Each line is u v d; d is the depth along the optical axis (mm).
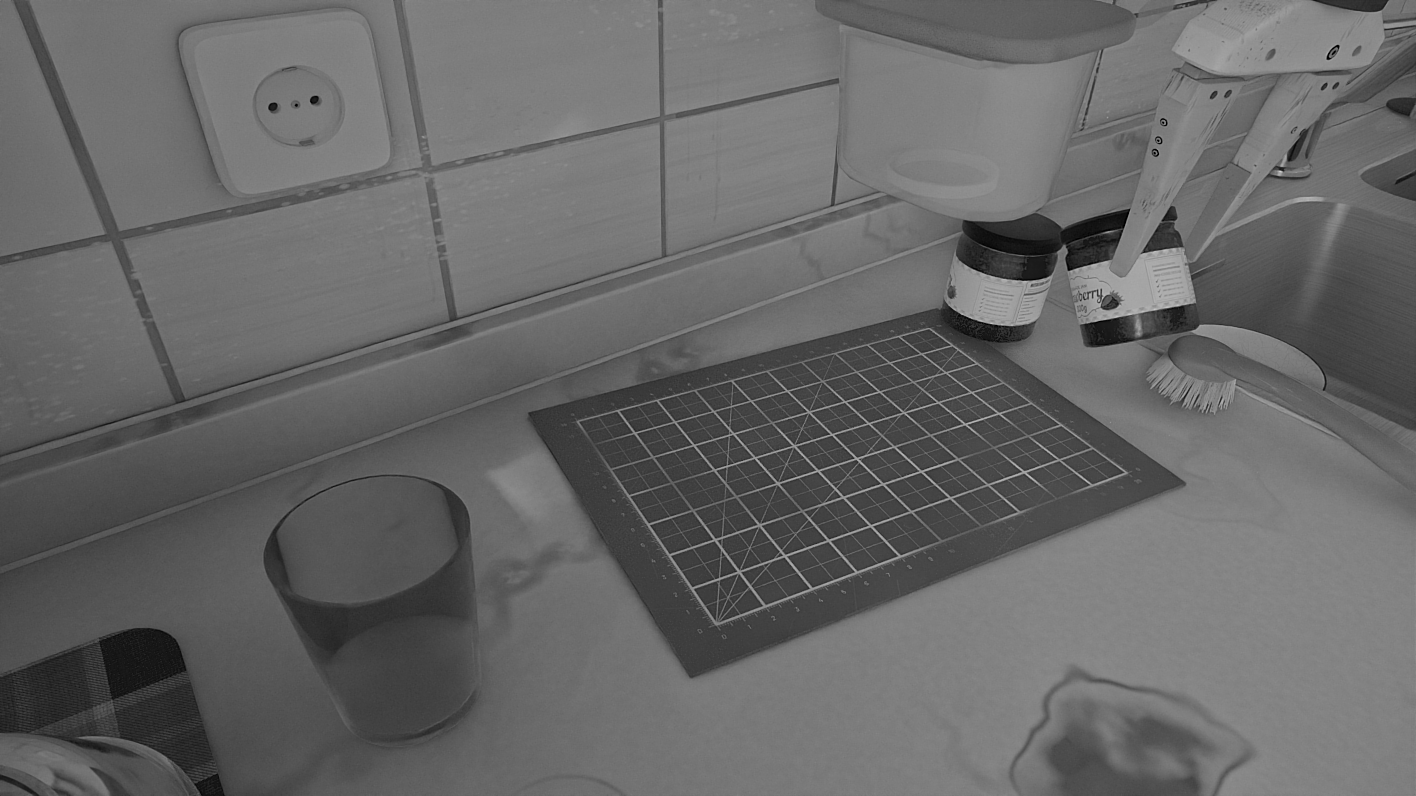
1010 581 473
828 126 680
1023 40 419
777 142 659
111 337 466
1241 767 389
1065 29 433
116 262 451
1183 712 410
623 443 554
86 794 264
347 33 449
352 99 465
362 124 473
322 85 460
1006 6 468
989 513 509
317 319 524
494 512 509
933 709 410
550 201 575
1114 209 848
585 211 593
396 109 492
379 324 548
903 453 550
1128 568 481
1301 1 441
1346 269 888
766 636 437
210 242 471
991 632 446
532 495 521
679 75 585
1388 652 439
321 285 516
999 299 631
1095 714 408
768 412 582
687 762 387
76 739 291
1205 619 454
